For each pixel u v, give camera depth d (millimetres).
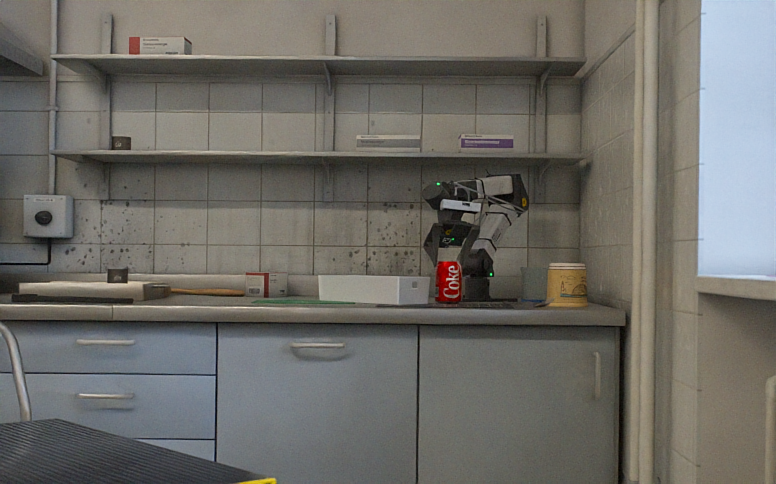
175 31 2988
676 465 1868
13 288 2969
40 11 2995
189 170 2978
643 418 1905
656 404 2022
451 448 2300
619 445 2363
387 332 2304
